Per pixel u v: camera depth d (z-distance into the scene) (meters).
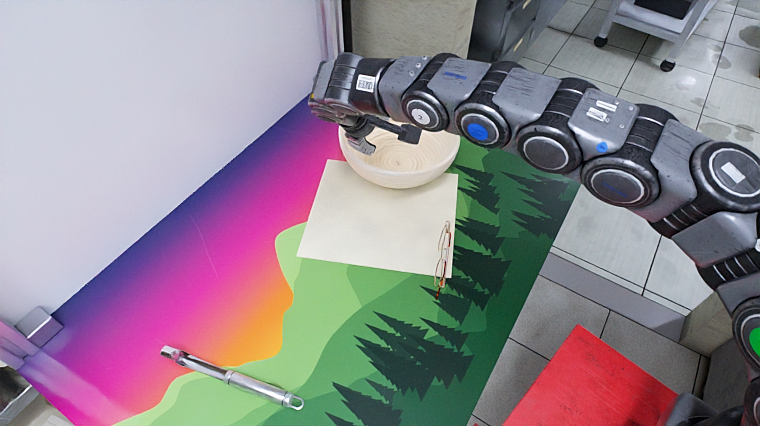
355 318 0.724
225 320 0.723
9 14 0.519
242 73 0.872
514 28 2.078
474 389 0.653
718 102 2.402
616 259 1.795
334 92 0.470
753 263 0.307
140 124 0.726
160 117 0.753
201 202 0.878
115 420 0.631
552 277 1.747
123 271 0.782
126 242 0.803
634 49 2.721
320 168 0.932
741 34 2.815
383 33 1.415
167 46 0.709
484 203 0.870
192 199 0.883
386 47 1.444
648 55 2.680
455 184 0.898
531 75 0.367
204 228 0.838
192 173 0.870
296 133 1.000
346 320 0.721
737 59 2.647
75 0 0.571
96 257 0.762
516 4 1.978
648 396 0.628
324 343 0.698
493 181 0.906
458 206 0.866
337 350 0.691
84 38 0.599
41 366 0.679
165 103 0.750
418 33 1.343
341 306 0.737
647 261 1.788
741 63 2.622
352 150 0.907
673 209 0.332
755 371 0.319
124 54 0.655
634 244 1.839
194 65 0.768
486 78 0.380
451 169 0.927
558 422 0.608
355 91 0.451
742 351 0.321
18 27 0.531
